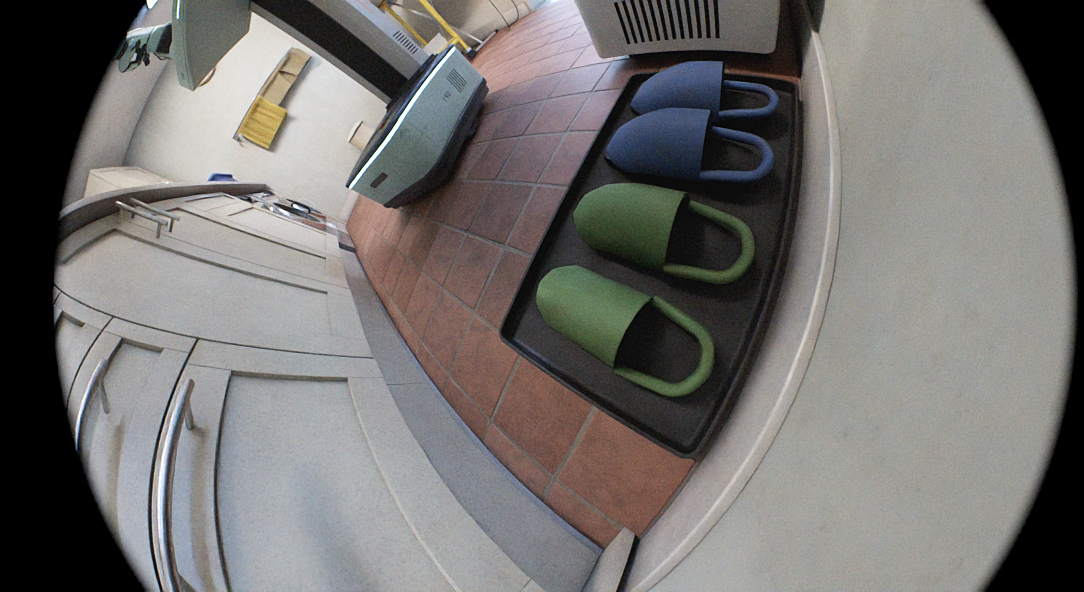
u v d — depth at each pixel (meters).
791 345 0.147
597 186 0.372
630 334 0.270
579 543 0.235
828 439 0.074
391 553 0.104
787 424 0.120
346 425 0.196
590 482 0.271
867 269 0.085
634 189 0.232
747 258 0.203
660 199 0.213
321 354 0.261
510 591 0.113
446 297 0.513
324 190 1.482
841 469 0.055
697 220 0.259
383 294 0.731
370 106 1.468
